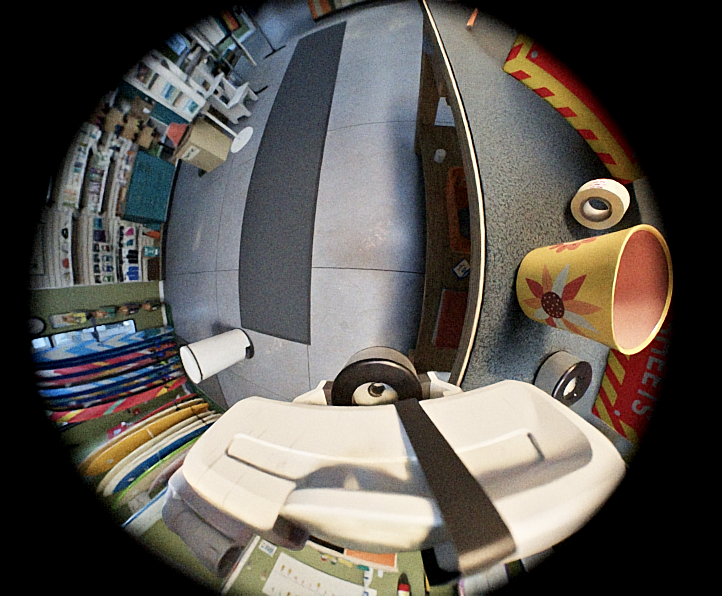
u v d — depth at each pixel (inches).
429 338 26.18
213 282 55.16
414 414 2.55
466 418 2.10
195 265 59.32
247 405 3.35
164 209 62.17
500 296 5.03
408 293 35.83
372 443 2.14
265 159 40.38
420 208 31.90
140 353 56.67
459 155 18.93
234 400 66.03
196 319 65.07
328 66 26.61
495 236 4.73
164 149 47.55
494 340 5.31
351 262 38.31
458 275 22.57
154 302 70.38
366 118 29.81
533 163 3.29
